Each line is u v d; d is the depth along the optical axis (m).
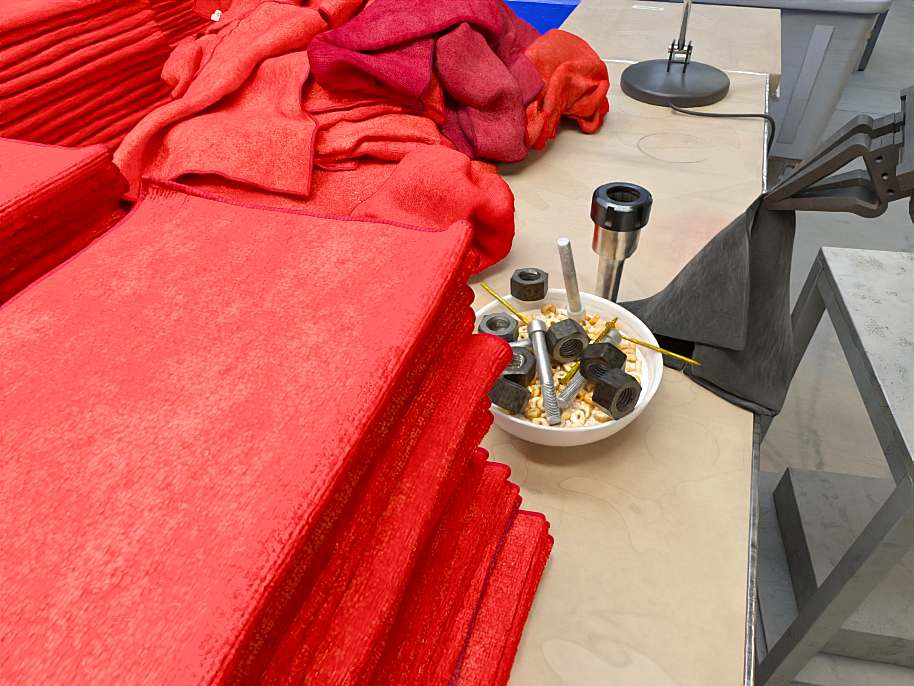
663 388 0.549
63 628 0.174
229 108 0.801
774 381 0.532
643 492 0.470
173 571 0.184
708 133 0.930
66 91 0.848
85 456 0.221
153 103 0.980
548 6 2.120
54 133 0.839
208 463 0.215
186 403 0.237
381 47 0.760
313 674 0.224
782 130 2.416
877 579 0.799
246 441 0.221
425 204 0.643
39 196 0.328
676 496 0.467
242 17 0.992
